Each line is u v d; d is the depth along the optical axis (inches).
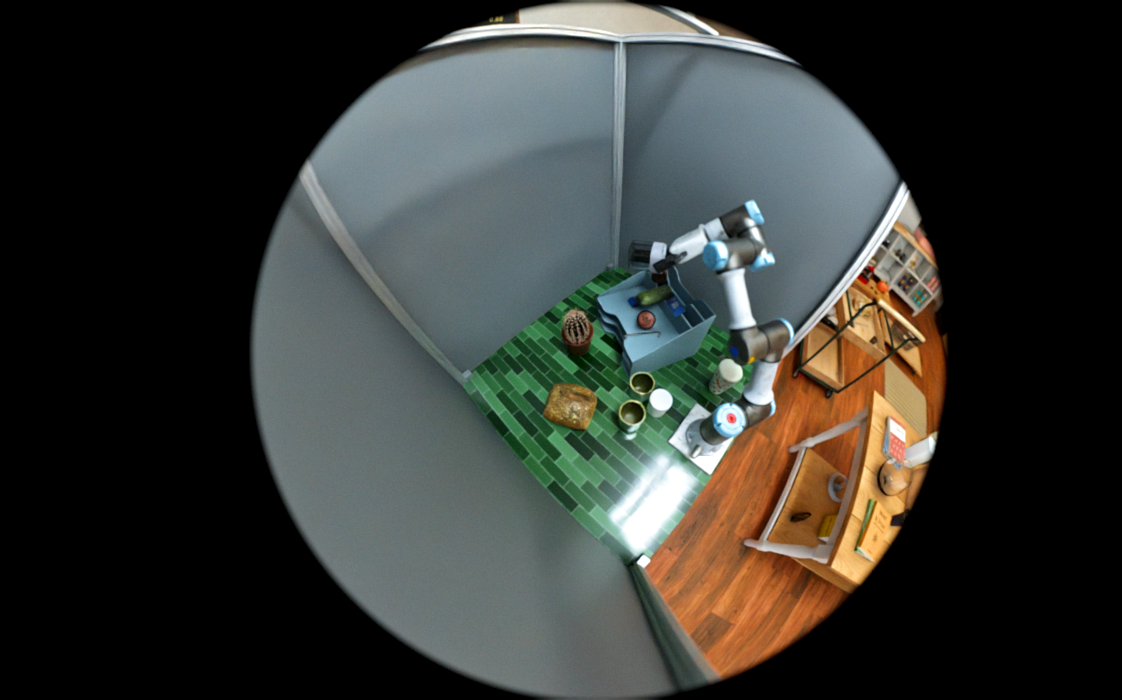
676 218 32.48
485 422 28.96
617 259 47.27
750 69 12.47
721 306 37.00
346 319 8.68
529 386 34.84
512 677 2.17
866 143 9.76
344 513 2.75
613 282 46.42
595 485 27.54
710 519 46.60
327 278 8.33
